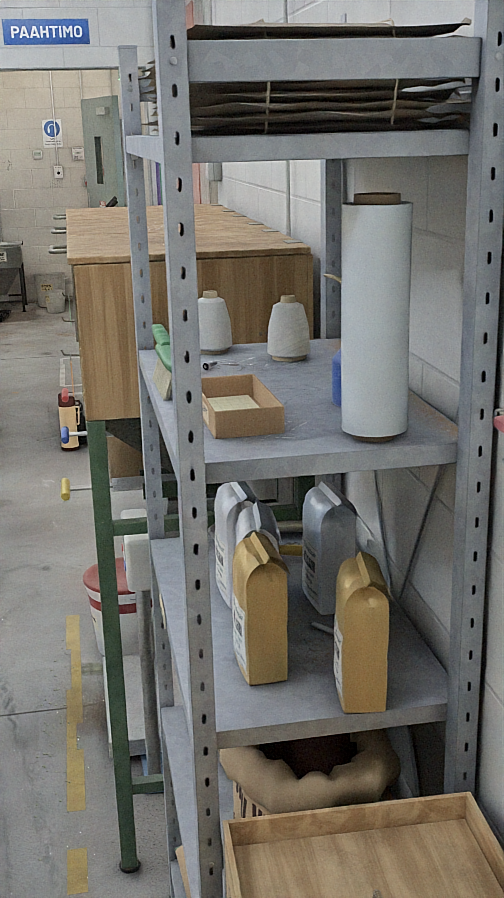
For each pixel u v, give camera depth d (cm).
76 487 240.5
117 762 239.0
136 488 239.1
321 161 193.5
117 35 549.5
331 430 140.7
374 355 129.9
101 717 315.1
